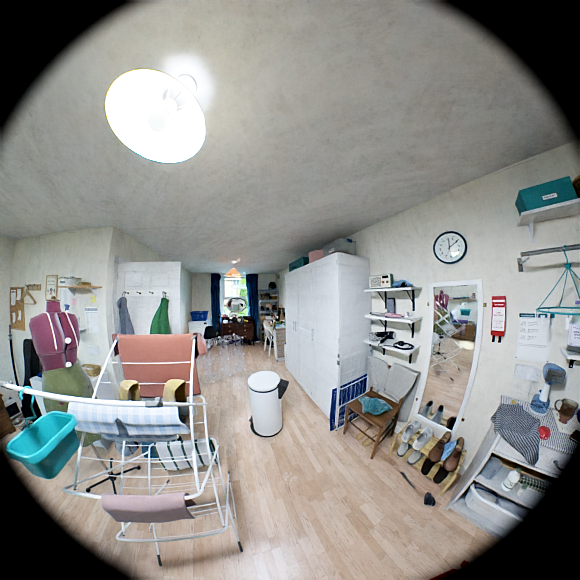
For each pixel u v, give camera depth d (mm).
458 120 205
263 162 669
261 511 397
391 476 525
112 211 724
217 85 235
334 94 291
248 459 834
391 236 1214
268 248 2305
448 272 749
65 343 314
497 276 431
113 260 984
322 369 1500
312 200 1063
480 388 436
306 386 1846
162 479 443
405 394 901
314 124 437
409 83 170
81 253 748
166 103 176
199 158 565
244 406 1590
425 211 859
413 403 880
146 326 1181
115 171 422
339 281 1296
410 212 989
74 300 702
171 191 762
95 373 666
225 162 633
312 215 1305
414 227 979
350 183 829
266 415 1135
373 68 164
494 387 354
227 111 349
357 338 1358
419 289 968
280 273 4648
